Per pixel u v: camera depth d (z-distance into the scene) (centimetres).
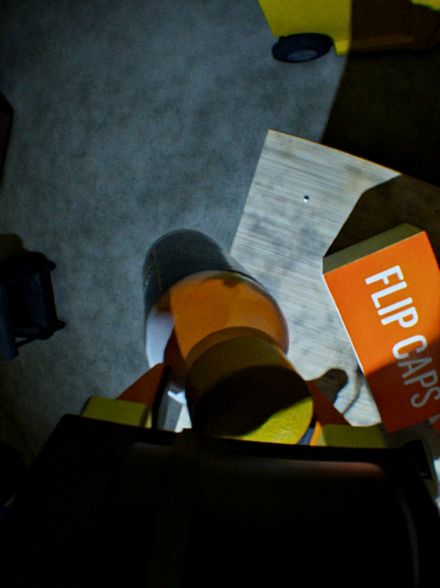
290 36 104.1
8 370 196.6
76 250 162.7
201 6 120.6
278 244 50.2
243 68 124.8
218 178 138.8
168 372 11.9
